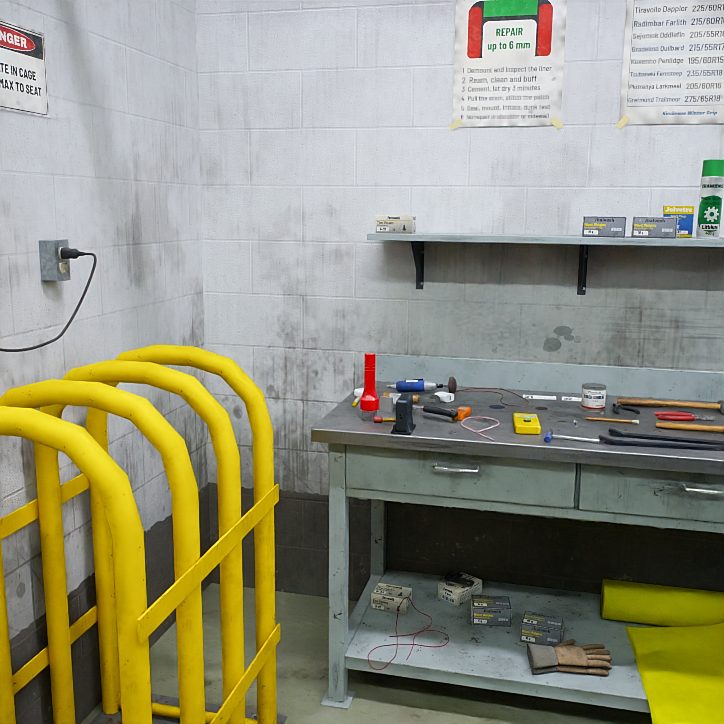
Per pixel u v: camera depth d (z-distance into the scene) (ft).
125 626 4.819
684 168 8.367
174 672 8.589
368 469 7.530
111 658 7.746
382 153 9.079
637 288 8.695
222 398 10.112
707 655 7.966
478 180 8.883
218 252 9.766
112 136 7.722
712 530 6.916
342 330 9.574
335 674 8.016
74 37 7.041
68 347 7.203
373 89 8.972
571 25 8.373
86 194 7.349
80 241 7.296
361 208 9.250
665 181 8.433
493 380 9.146
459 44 8.658
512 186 8.809
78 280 7.299
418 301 9.291
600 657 7.730
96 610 7.712
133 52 8.014
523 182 8.774
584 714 7.948
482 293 9.100
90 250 7.461
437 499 7.457
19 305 6.509
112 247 7.829
